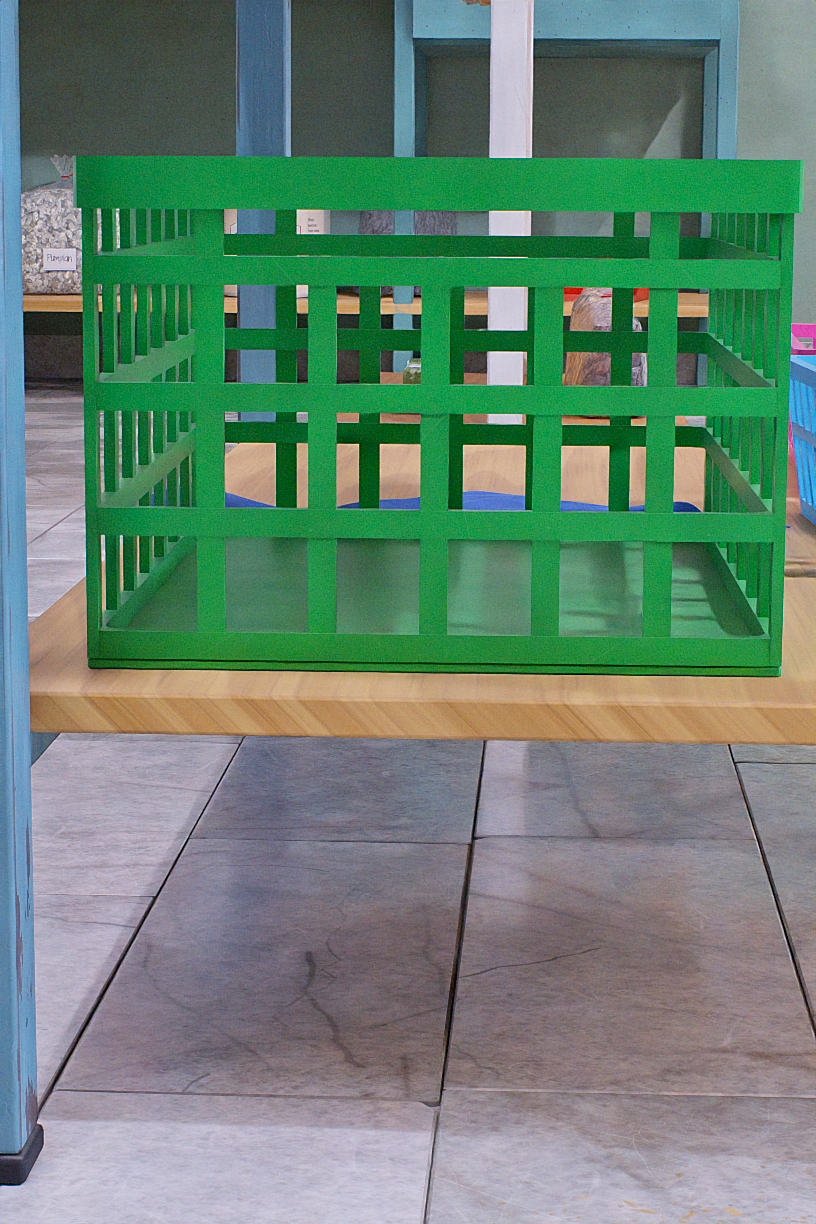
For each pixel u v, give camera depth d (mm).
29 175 5222
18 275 1056
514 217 2969
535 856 1618
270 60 2090
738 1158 1124
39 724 1102
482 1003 1332
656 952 1420
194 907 1502
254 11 2084
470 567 1418
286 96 2097
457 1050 1260
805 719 1084
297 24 5145
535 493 1131
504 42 2938
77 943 1430
